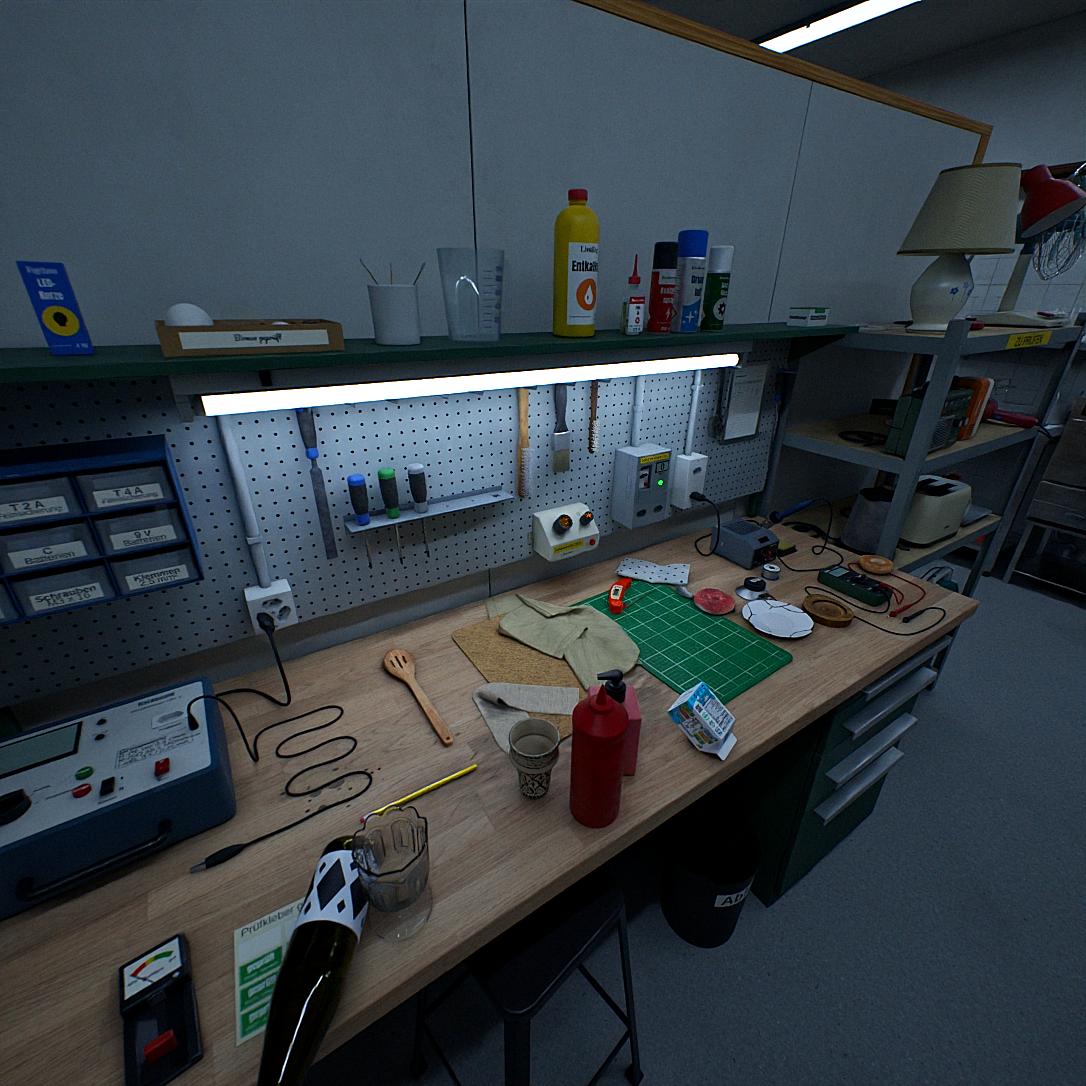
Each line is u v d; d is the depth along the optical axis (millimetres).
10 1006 608
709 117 1255
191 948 657
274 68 814
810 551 1656
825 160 1510
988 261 3489
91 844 705
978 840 1779
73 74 712
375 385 903
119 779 746
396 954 651
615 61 1089
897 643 1233
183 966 617
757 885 1583
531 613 1308
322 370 831
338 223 927
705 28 1166
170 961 622
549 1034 1305
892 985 1410
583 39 1040
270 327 752
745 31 3155
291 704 1029
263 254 886
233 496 947
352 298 981
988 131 1879
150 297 830
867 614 1340
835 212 1611
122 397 816
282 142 849
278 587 1019
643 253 1291
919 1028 1332
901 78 3665
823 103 1430
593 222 993
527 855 763
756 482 1816
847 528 1760
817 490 2157
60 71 706
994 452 3683
